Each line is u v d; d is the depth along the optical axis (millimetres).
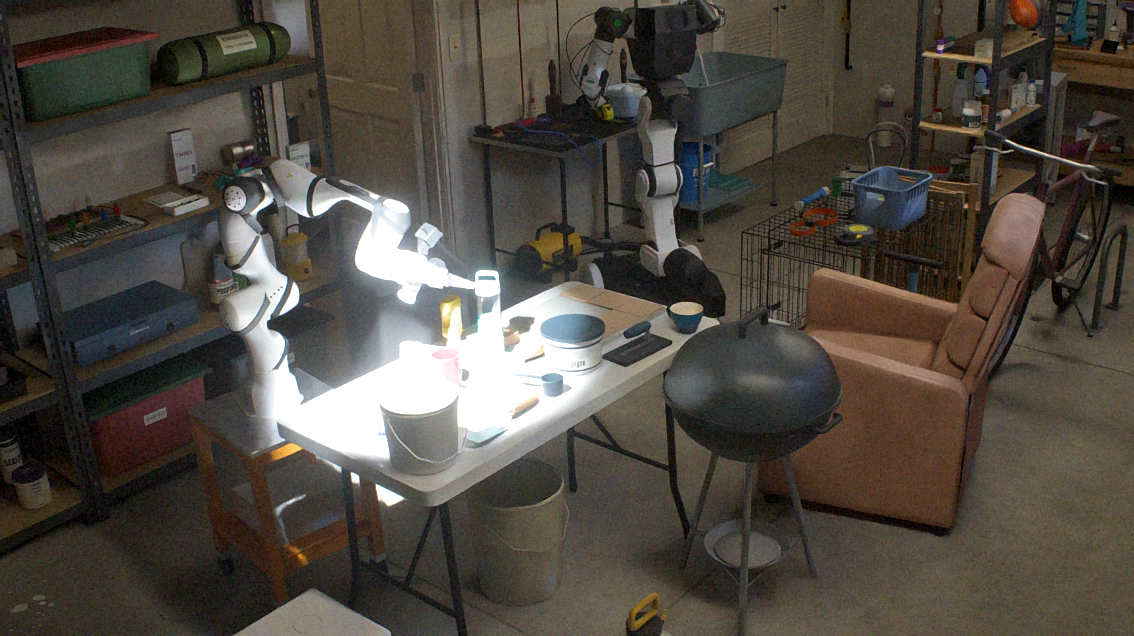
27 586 3621
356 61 5703
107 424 3978
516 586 3453
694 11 4898
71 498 3935
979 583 3475
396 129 5636
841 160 7772
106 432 3984
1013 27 7154
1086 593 3389
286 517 3409
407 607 3498
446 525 2921
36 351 4046
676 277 5171
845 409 3669
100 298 4314
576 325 3274
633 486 4096
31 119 3557
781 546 3412
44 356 4003
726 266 6033
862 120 8239
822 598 3456
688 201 6448
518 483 3622
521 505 3648
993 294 3387
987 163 5157
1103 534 3666
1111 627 3232
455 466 2806
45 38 3844
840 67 8216
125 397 4030
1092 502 3844
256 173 3166
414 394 2876
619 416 4579
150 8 4199
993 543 3664
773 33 7540
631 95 5750
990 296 3393
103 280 4307
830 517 3858
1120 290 5539
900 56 7886
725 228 6580
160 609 3508
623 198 6693
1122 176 6598
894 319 4094
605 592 3536
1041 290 5578
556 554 3489
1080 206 4993
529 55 5830
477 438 2889
